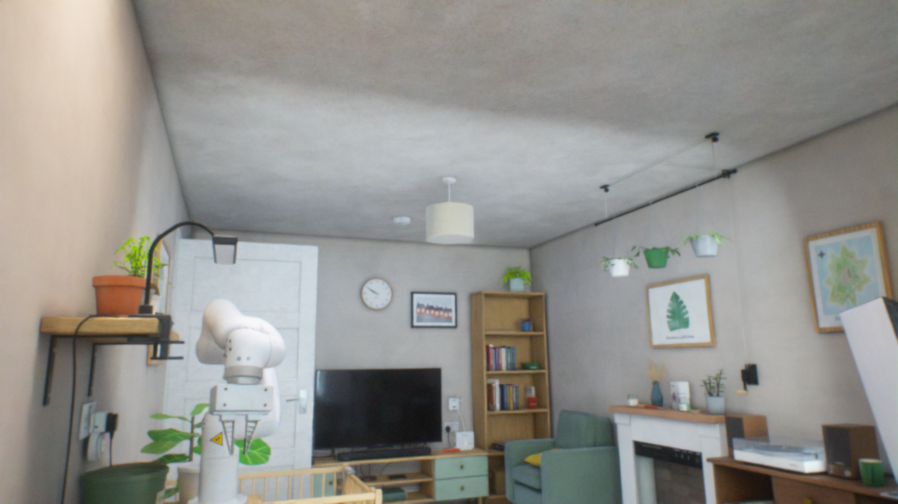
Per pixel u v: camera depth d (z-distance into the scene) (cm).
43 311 117.3
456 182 390.5
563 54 230.9
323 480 363.9
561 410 500.1
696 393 390.0
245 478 349.1
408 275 566.5
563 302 550.2
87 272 150.8
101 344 162.4
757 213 352.2
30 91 103.7
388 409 516.0
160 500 143.4
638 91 263.4
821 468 272.9
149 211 253.1
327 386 501.8
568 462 432.2
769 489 329.7
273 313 390.7
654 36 219.4
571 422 476.6
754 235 353.3
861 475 252.3
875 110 288.8
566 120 293.4
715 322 377.8
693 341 392.5
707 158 351.9
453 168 362.5
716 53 232.4
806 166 324.1
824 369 308.6
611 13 204.5
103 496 134.9
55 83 117.2
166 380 356.9
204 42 219.3
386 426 512.8
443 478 499.9
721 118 294.4
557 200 437.3
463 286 584.0
